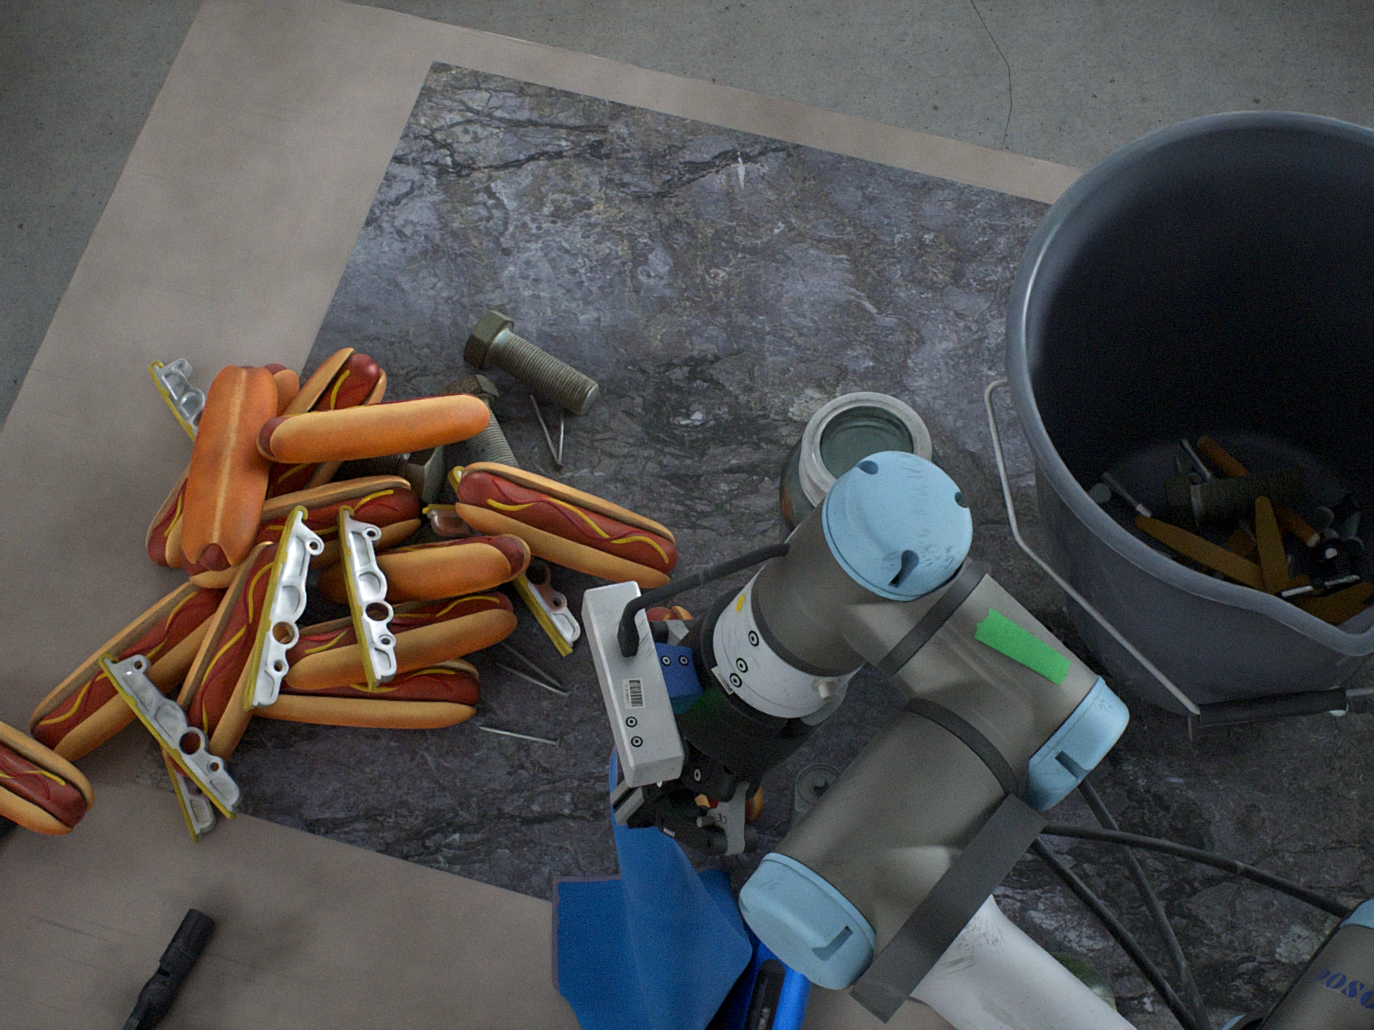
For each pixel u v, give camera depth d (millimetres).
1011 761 1227
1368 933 1215
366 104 1966
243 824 1727
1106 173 1592
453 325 1881
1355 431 1768
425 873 1709
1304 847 1696
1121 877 1692
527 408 1851
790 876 1197
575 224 1914
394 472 1800
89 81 2973
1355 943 1215
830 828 1206
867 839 1201
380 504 1765
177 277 1907
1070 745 1230
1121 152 1597
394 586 1730
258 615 1714
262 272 1906
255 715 1759
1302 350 1751
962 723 1224
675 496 1818
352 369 1785
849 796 1215
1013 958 1196
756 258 1897
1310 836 1699
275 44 1993
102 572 1808
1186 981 1299
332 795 1733
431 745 1746
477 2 3001
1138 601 1563
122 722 1731
